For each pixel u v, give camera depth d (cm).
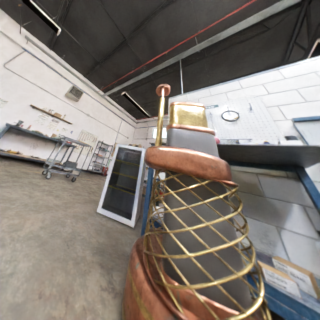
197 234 38.4
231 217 40.9
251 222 93.2
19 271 47.2
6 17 375.2
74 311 39.5
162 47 351.4
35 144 374.4
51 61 460.7
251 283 52.1
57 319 36.6
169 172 52.1
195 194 41.5
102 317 39.9
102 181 349.7
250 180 105.9
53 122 428.5
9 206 91.0
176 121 67.7
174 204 44.4
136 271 41.3
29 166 279.1
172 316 29.9
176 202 44.5
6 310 35.6
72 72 483.3
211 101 175.0
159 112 89.5
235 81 167.9
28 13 354.8
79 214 108.2
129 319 35.5
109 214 116.8
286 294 46.2
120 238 87.9
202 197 43.9
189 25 285.8
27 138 361.7
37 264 52.0
